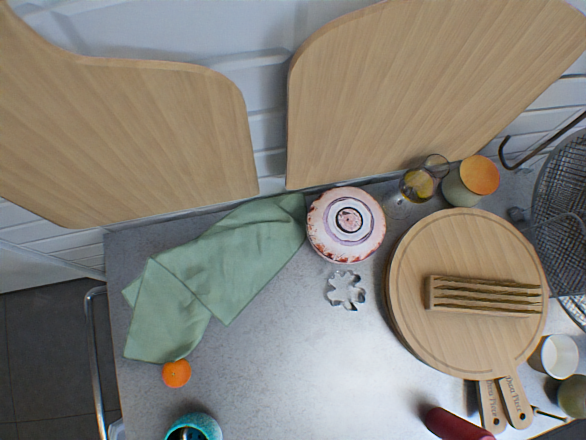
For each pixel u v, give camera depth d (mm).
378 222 611
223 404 605
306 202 715
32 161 343
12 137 297
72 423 1335
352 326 653
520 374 642
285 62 354
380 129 455
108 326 1453
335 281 674
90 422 1342
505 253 640
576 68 459
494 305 586
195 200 557
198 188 513
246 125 376
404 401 621
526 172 749
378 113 414
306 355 635
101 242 775
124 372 610
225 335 638
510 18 286
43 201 436
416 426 610
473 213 659
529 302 563
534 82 404
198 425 519
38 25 237
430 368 639
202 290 650
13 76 231
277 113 441
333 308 660
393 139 493
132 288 650
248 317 648
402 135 486
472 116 469
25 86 245
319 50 289
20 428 1308
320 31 274
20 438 1296
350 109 392
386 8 257
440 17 275
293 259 682
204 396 607
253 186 550
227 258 660
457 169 667
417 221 682
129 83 275
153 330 631
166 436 508
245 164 469
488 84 393
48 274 1324
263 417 603
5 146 306
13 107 262
